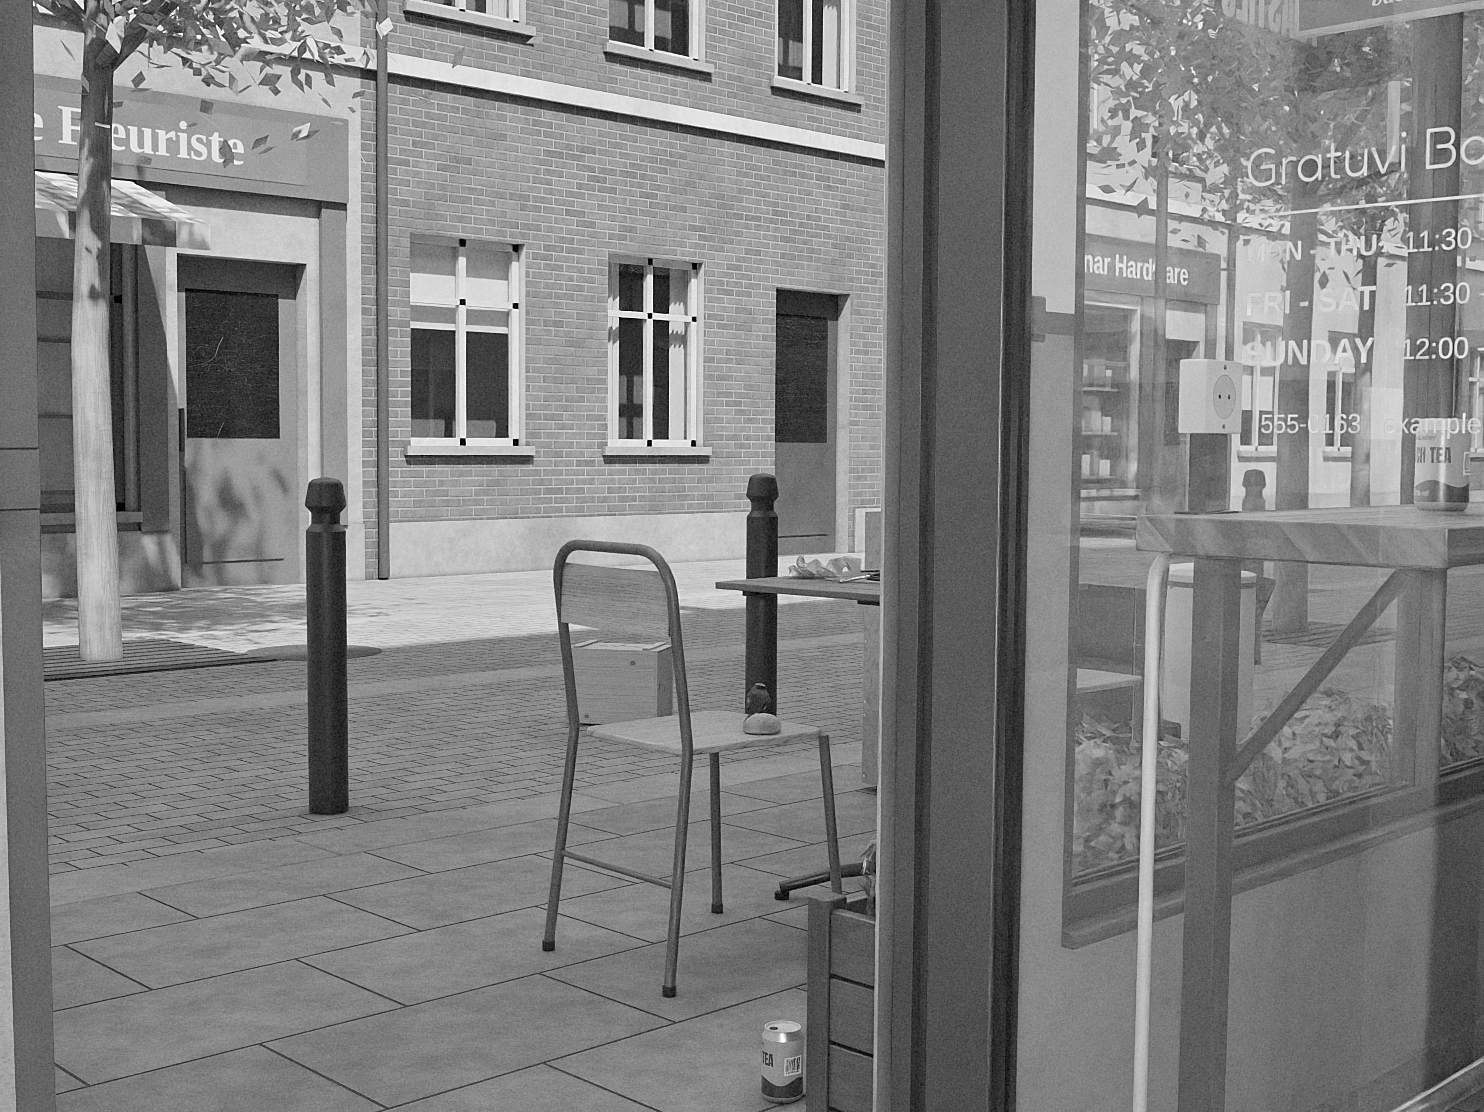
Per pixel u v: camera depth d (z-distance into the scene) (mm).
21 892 1172
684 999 3245
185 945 3558
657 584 3260
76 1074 2821
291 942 3589
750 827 4713
